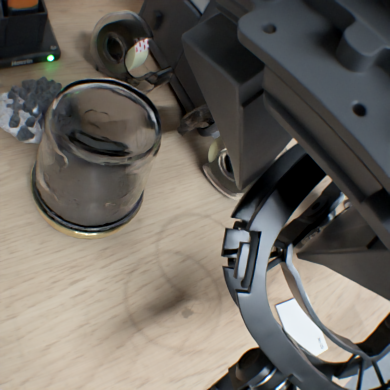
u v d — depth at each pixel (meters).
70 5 0.385
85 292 0.210
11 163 0.235
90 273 0.219
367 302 0.310
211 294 0.247
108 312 0.210
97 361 0.188
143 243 0.248
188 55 0.077
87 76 0.319
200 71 0.079
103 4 0.415
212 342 0.226
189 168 0.306
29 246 0.210
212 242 0.273
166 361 0.206
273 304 0.264
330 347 0.262
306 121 0.056
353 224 0.091
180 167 0.303
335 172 0.056
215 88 0.079
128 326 0.210
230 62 0.069
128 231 0.248
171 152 0.308
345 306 0.294
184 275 0.247
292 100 0.055
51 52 0.300
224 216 0.293
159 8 0.343
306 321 0.265
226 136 0.101
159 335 0.215
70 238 0.226
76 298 0.206
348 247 0.075
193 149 0.322
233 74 0.068
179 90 0.340
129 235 0.247
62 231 0.222
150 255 0.245
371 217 0.054
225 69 0.068
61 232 0.224
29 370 0.166
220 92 0.078
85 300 0.207
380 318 0.306
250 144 0.098
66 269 0.213
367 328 0.291
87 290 0.212
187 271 0.250
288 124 0.059
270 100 0.061
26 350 0.172
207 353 0.220
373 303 0.313
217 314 0.240
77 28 0.360
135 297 0.223
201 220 0.281
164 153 0.304
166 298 0.232
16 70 0.286
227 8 0.059
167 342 0.214
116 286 0.222
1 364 0.159
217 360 0.220
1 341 0.168
